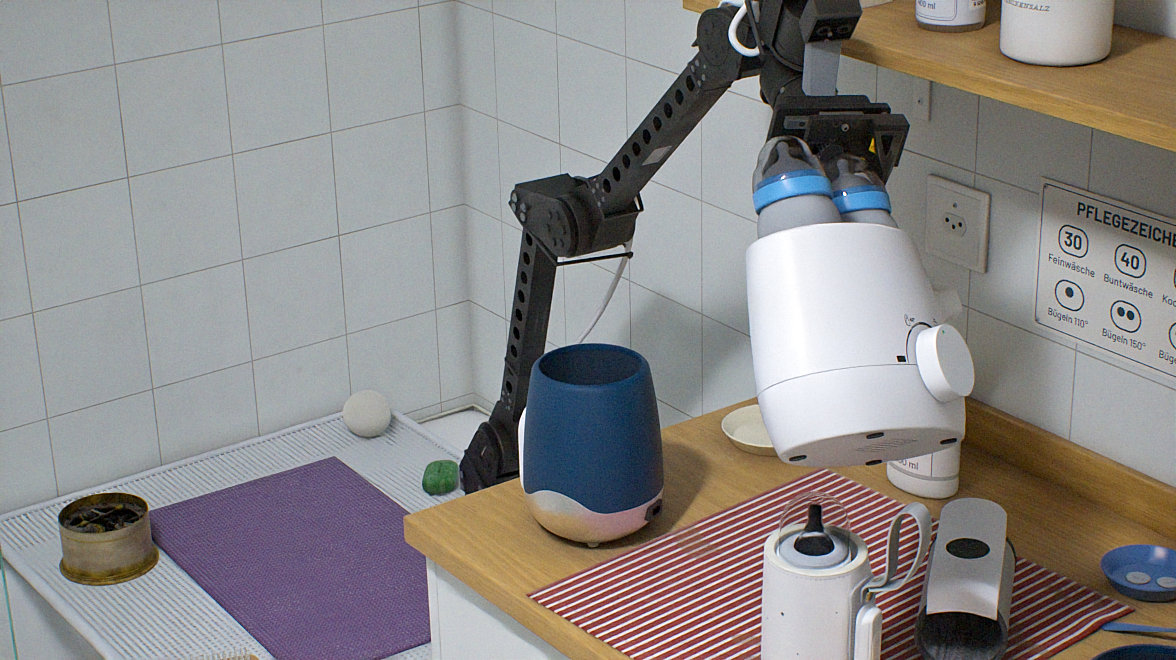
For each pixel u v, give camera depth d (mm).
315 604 2507
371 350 3019
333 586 2546
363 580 2558
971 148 2163
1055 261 2101
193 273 2809
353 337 2994
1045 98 1766
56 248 2680
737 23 1878
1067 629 1902
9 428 2720
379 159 2926
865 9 2038
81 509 2632
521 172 2887
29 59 2581
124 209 2719
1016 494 2153
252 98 2779
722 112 2487
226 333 2868
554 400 2003
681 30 2512
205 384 2873
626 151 2140
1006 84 1798
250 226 2838
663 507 2147
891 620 1926
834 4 1761
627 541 2082
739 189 2498
